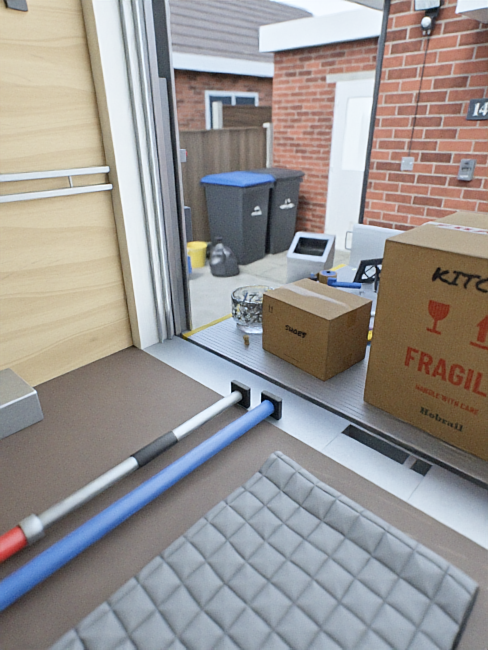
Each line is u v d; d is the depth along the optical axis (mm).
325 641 699
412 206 3232
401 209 3296
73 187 1282
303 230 6180
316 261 3695
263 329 1561
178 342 1654
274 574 796
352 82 5022
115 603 742
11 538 835
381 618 728
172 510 948
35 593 793
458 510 945
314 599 757
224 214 5095
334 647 691
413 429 1184
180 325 1734
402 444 1145
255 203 5039
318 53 5191
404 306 1102
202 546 833
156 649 689
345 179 5473
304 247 4031
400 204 3289
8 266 1230
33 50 1125
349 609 742
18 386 1219
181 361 1524
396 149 3178
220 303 4224
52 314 1367
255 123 7167
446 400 1101
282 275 4955
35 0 1099
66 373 1462
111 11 1185
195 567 798
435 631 713
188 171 5150
